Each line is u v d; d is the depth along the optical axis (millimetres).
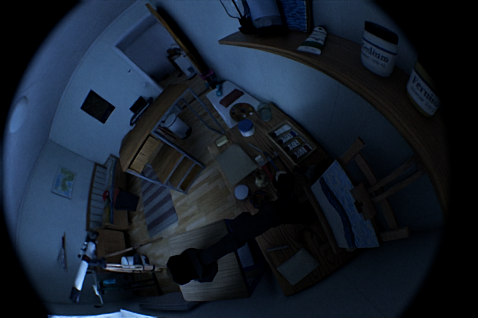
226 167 825
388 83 74
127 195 2124
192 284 638
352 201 282
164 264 1624
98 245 1412
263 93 912
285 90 622
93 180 2219
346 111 328
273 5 145
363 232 241
